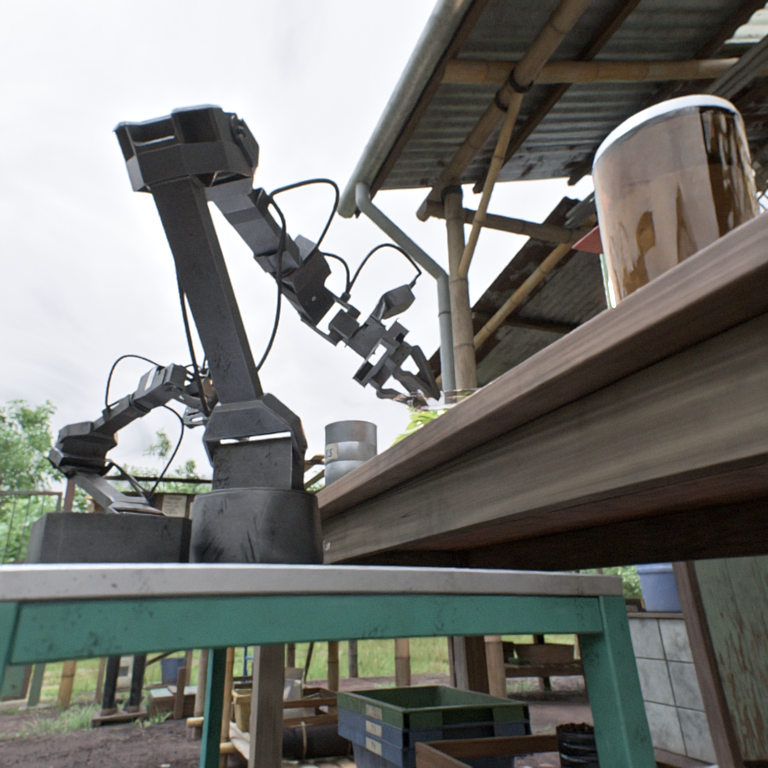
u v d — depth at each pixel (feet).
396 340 2.690
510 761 4.422
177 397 3.657
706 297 1.297
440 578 1.427
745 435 1.361
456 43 8.164
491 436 2.264
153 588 1.109
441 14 7.815
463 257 9.926
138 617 1.089
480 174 12.523
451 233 10.303
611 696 1.611
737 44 11.320
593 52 9.783
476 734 4.382
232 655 9.748
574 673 16.103
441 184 10.919
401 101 8.960
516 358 17.214
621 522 4.509
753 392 1.354
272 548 1.826
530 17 8.940
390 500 3.118
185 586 1.137
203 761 3.978
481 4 8.176
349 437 3.647
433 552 6.351
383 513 3.189
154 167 1.778
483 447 2.327
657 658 10.495
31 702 18.086
